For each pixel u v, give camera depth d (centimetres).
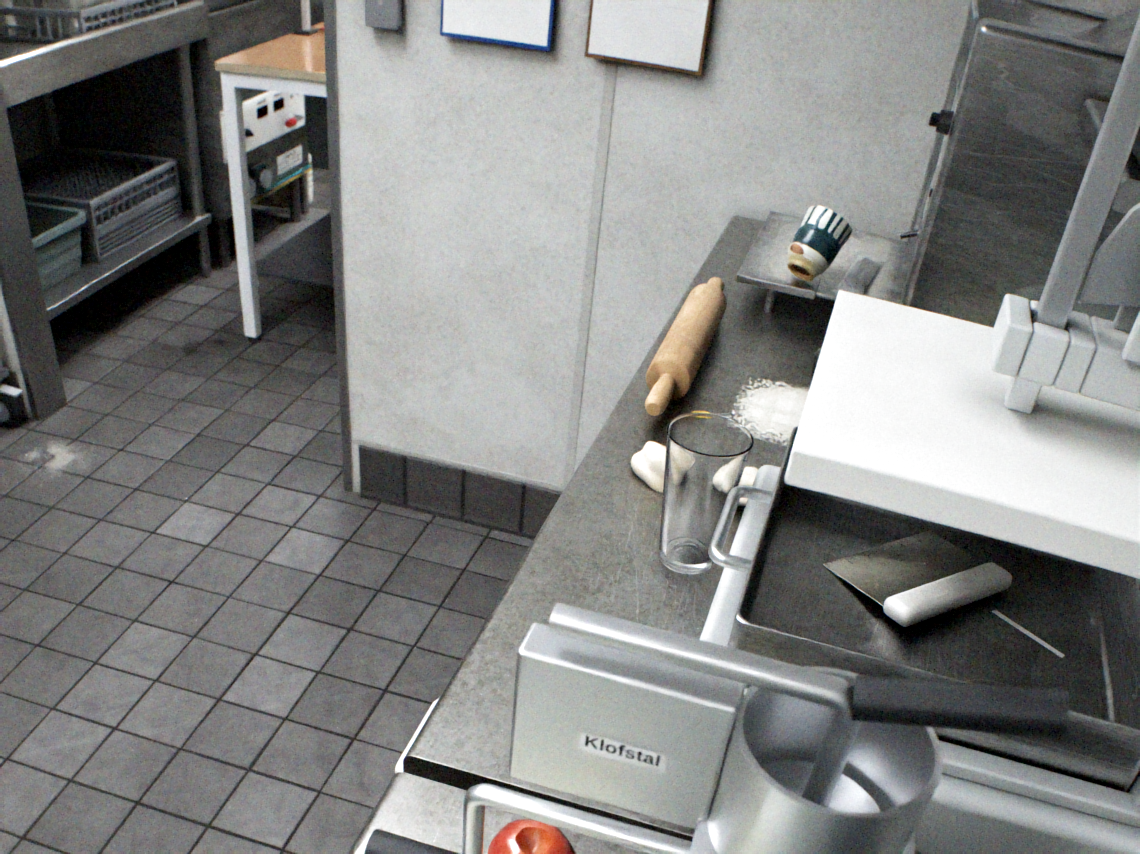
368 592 252.6
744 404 144.4
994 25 123.3
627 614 109.0
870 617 95.6
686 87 191.8
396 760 215.5
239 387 318.0
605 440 133.6
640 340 230.6
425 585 256.4
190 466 284.6
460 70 200.7
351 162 220.0
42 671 223.6
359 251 234.2
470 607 252.1
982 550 105.6
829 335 86.1
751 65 185.8
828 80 183.8
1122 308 74.4
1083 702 90.3
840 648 80.7
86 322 343.0
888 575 99.5
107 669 226.1
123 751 209.9
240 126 291.2
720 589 97.5
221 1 328.9
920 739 57.2
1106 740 78.9
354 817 204.0
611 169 206.7
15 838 192.0
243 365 328.2
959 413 78.5
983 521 71.1
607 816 90.4
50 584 244.4
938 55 175.4
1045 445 76.5
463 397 253.2
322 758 214.0
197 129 343.4
